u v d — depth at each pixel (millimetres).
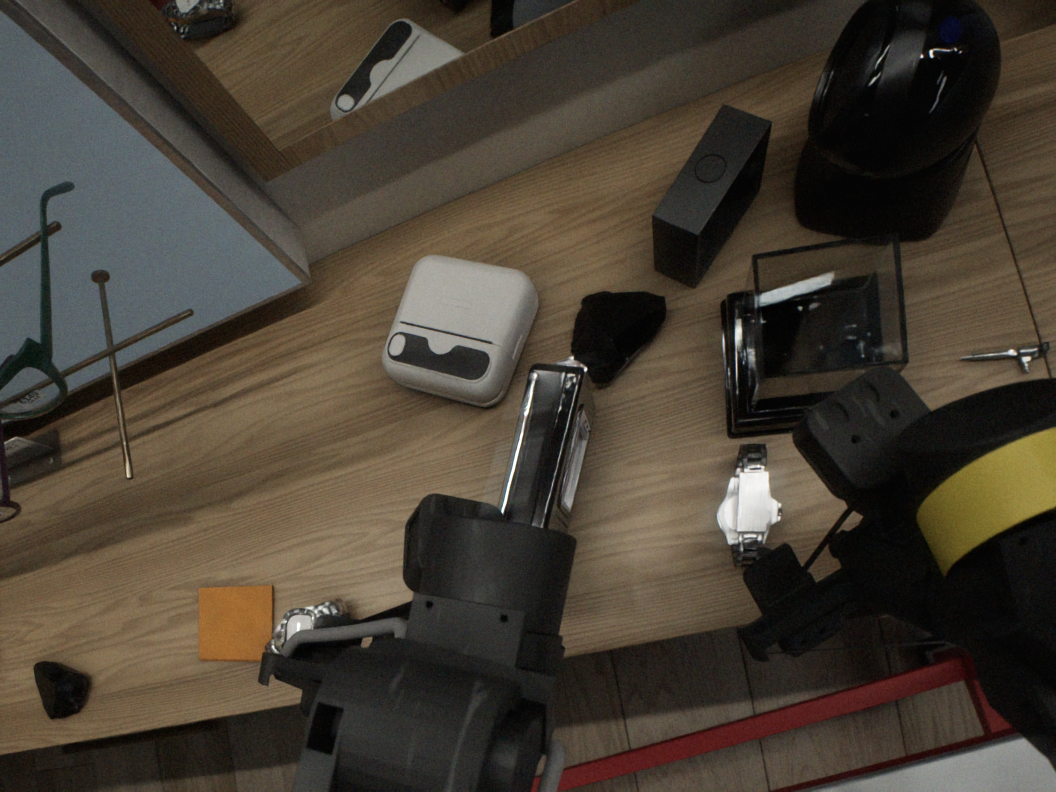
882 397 315
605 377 564
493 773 234
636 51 487
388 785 239
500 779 233
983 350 464
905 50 363
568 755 1305
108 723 817
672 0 446
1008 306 456
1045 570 242
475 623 285
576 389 494
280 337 713
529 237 603
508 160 590
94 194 483
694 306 548
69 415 839
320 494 695
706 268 541
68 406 839
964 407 274
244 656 731
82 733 835
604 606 583
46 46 363
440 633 292
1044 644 222
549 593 293
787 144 514
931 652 985
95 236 527
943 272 472
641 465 568
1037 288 447
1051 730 224
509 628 279
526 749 248
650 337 553
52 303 601
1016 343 454
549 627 298
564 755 286
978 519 247
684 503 555
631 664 1255
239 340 734
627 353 555
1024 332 452
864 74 379
